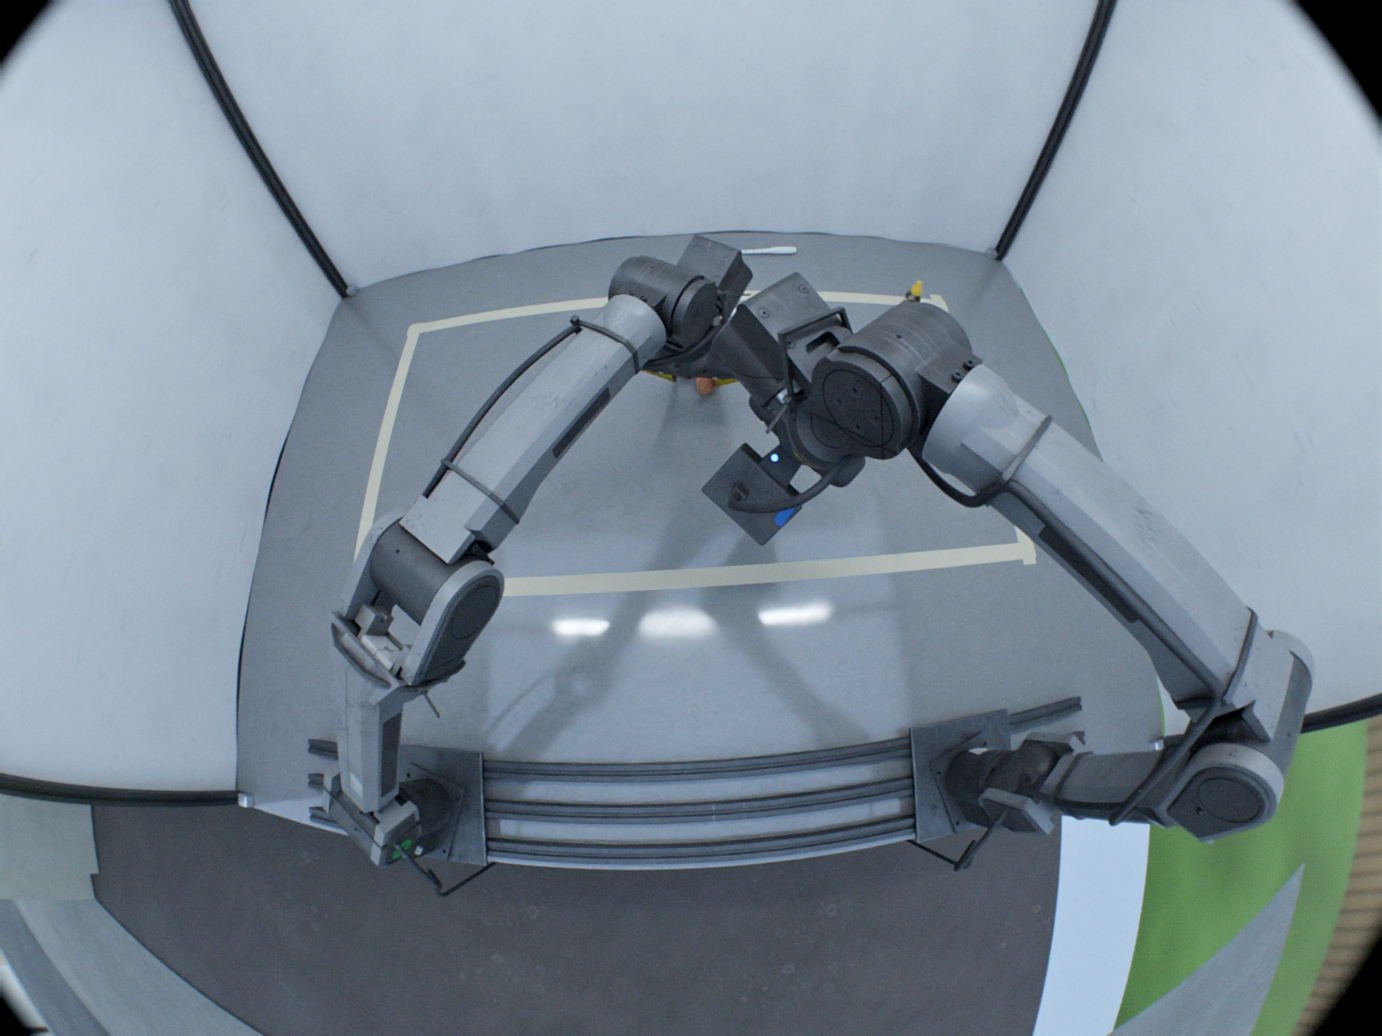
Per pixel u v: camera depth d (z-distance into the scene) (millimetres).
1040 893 997
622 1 412
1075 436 653
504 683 558
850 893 1083
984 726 486
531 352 739
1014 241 762
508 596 597
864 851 1128
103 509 331
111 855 964
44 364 210
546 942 1058
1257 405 301
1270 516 299
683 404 689
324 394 744
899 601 574
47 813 702
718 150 672
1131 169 393
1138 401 531
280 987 889
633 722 538
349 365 764
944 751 481
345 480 673
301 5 276
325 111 472
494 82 514
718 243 399
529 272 816
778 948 1034
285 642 581
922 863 1096
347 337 794
